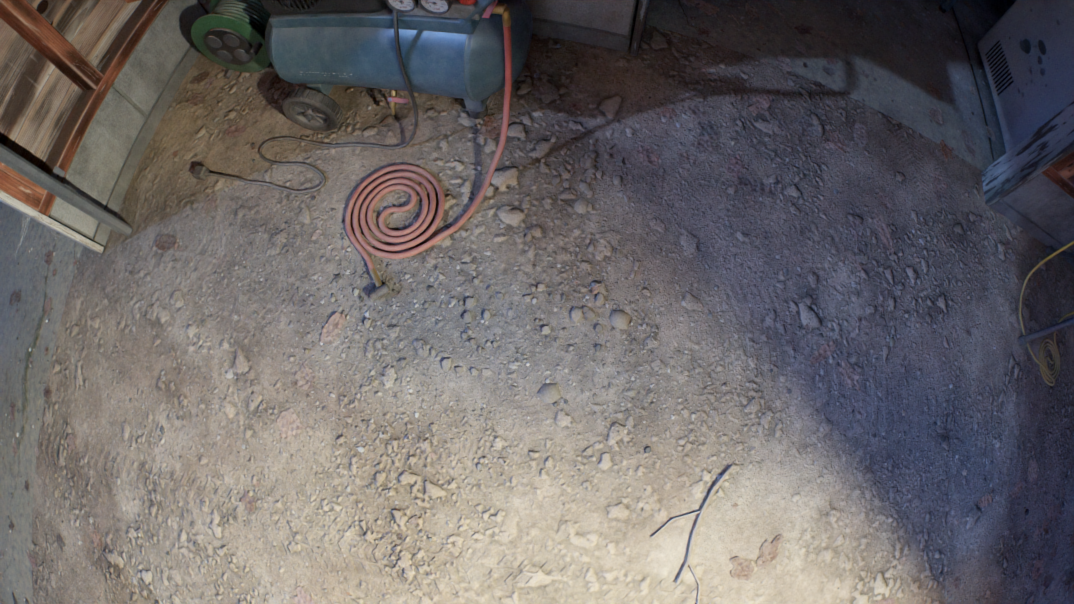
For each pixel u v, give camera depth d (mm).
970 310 985
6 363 994
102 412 965
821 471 933
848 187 1038
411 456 949
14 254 1065
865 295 992
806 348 978
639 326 992
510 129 1066
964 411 943
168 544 908
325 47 813
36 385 980
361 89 1095
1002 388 947
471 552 917
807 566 895
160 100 1081
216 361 986
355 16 744
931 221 1029
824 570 892
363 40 797
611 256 1013
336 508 931
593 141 1055
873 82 1105
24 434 952
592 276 1008
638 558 911
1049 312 980
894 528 901
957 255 1011
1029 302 987
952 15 1195
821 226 1021
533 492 935
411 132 1067
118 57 842
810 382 967
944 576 867
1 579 854
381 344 989
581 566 909
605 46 1102
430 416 962
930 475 920
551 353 984
